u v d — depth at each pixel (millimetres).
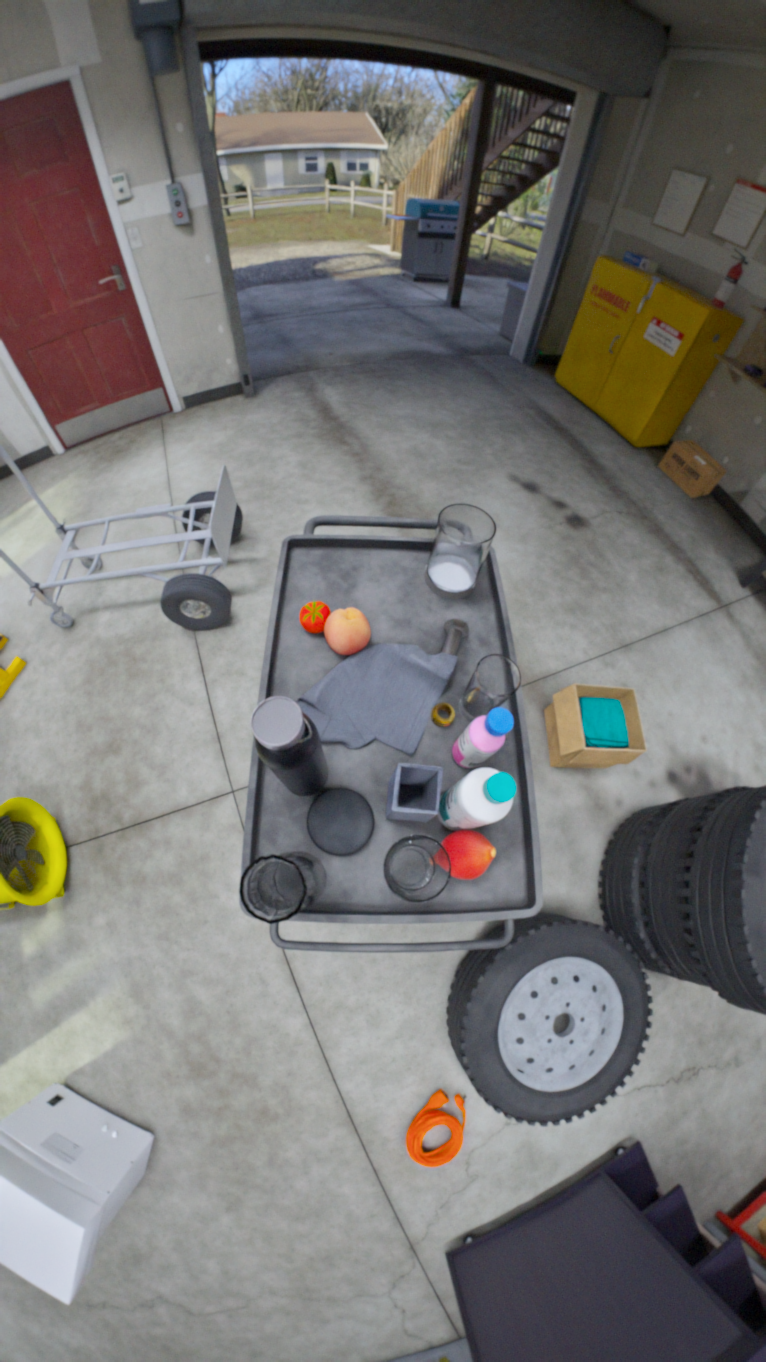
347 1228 807
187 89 765
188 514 1633
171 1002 1112
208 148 1019
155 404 2327
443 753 617
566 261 1984
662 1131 898
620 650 1674
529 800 560
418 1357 543
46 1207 498
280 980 1162
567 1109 818
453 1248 767
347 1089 1022
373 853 558
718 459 2095
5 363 1591
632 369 2054
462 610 723
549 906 1260
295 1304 661
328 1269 733
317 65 12296
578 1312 408
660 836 1074
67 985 1102
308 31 642
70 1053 1004
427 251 3673
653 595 1819
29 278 1275
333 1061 1060
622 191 1503
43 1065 972
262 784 592
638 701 1575
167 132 920
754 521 2037
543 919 1121
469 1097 1007
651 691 1596
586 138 1193
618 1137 909
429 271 3942
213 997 1129
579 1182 809
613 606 1774
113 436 2340
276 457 2161
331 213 8710
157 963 1162
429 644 693
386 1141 948
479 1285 583
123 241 1327
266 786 593
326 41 1060
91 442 2327
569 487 2133
